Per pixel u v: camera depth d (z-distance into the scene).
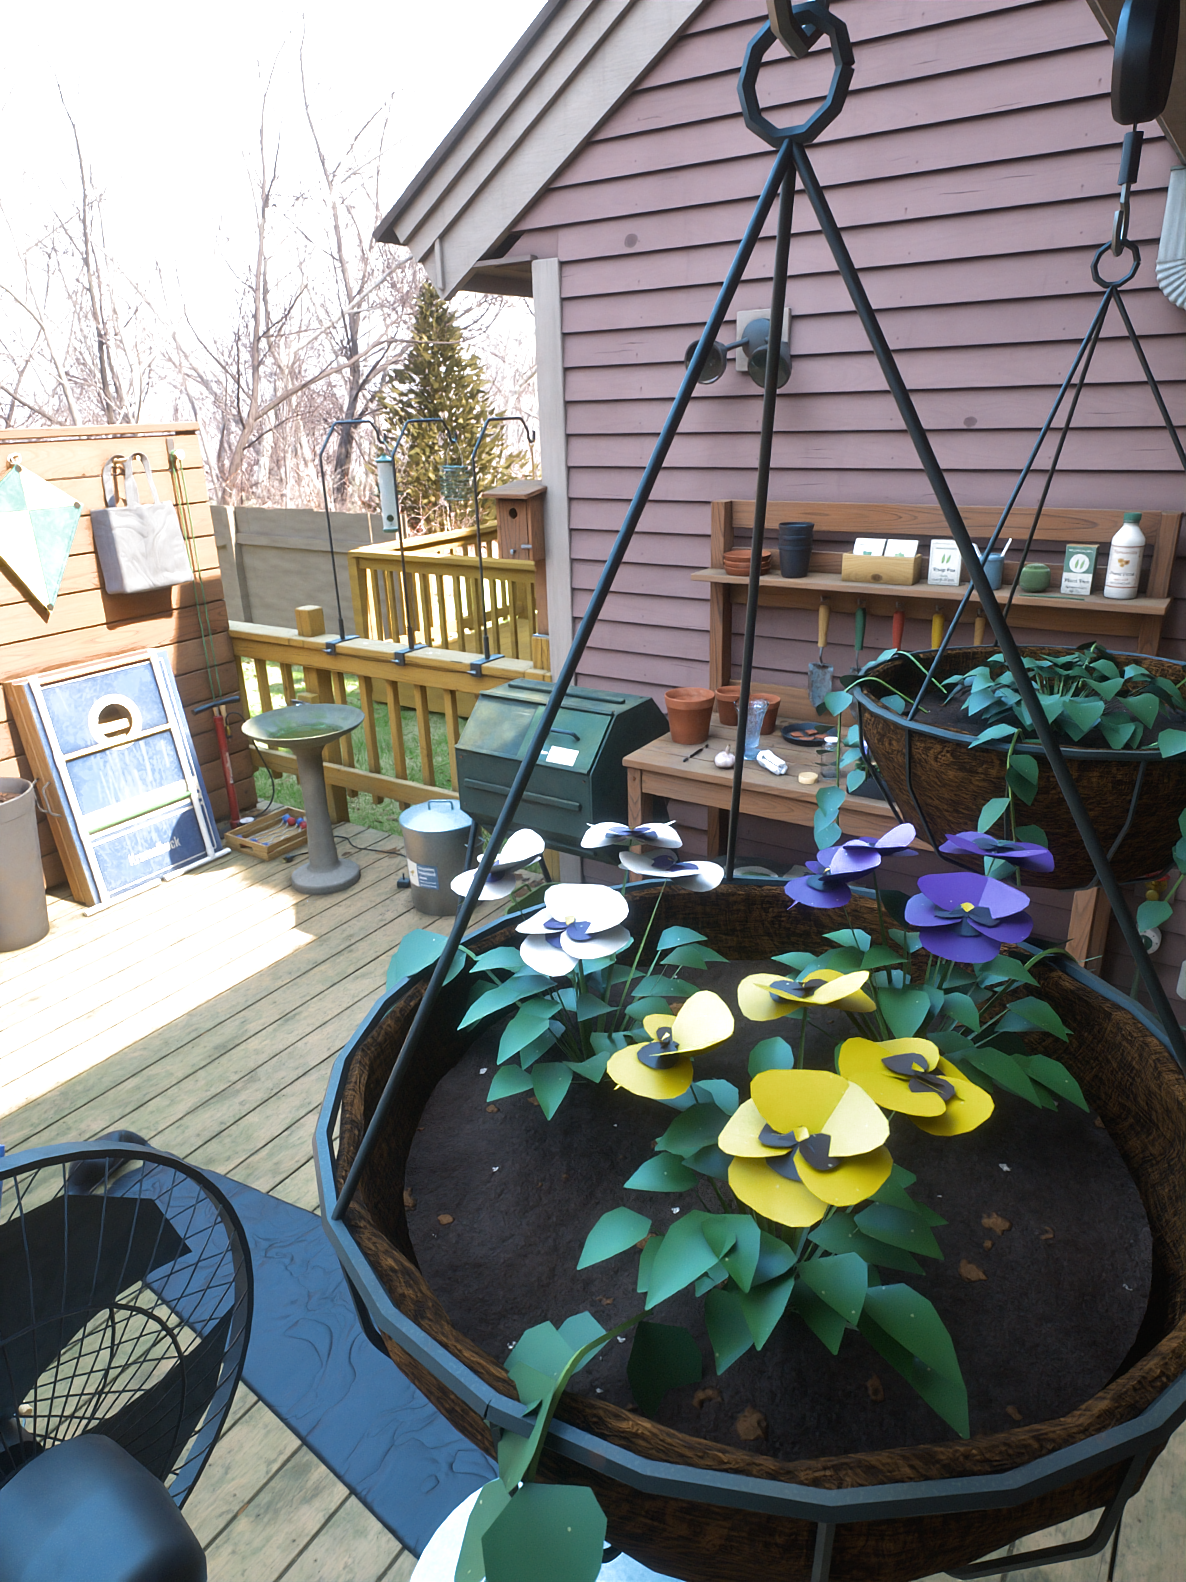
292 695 4.648
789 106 2.668
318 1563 1.718
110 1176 2.603
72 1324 0.772
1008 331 2.546
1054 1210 0.349
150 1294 2.250
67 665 4.038
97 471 4.003
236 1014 3.287
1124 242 0.705
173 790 4.266
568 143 2.996
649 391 3.133
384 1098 0.304
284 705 8.097
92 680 3.970
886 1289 0.275
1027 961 0.442
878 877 3.241
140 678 4.134
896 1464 0.235
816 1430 0.278
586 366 3.238
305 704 4.462
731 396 3.006
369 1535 1.757
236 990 3.416
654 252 2.995
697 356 0.276
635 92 2.877
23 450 3.756
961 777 0.739
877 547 2.791
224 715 4.659
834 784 2.623
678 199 2.895
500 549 3.541
